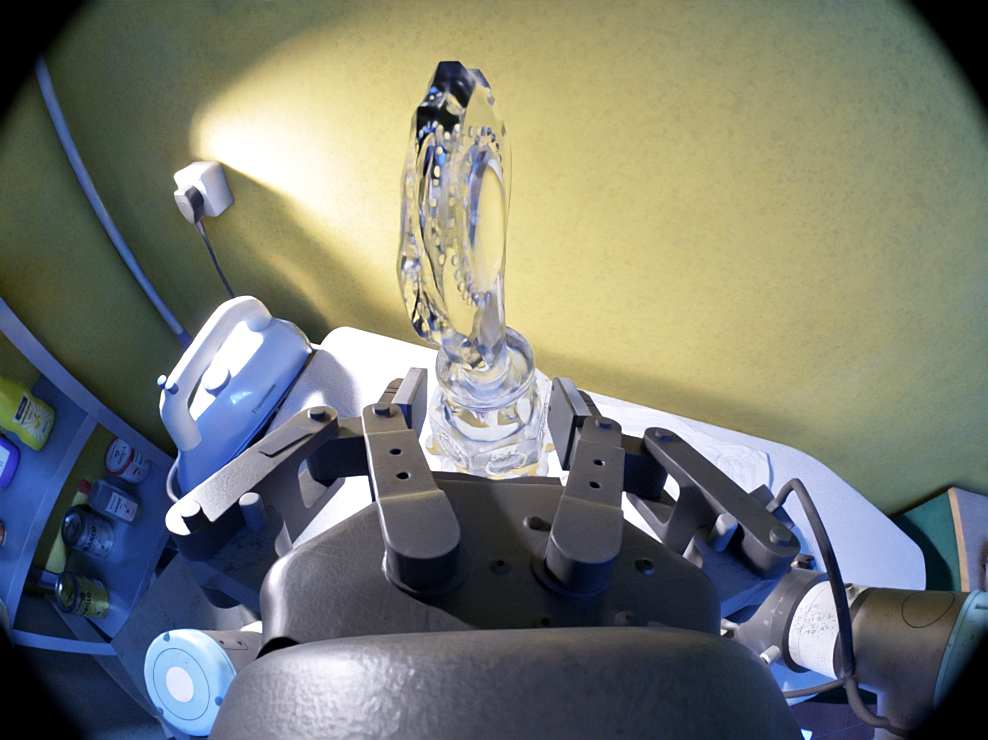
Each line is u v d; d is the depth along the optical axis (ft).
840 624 0.352
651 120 0.799
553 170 1.005
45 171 1.085
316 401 1.437
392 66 0.832
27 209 1.049
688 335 1.353
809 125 0.627
